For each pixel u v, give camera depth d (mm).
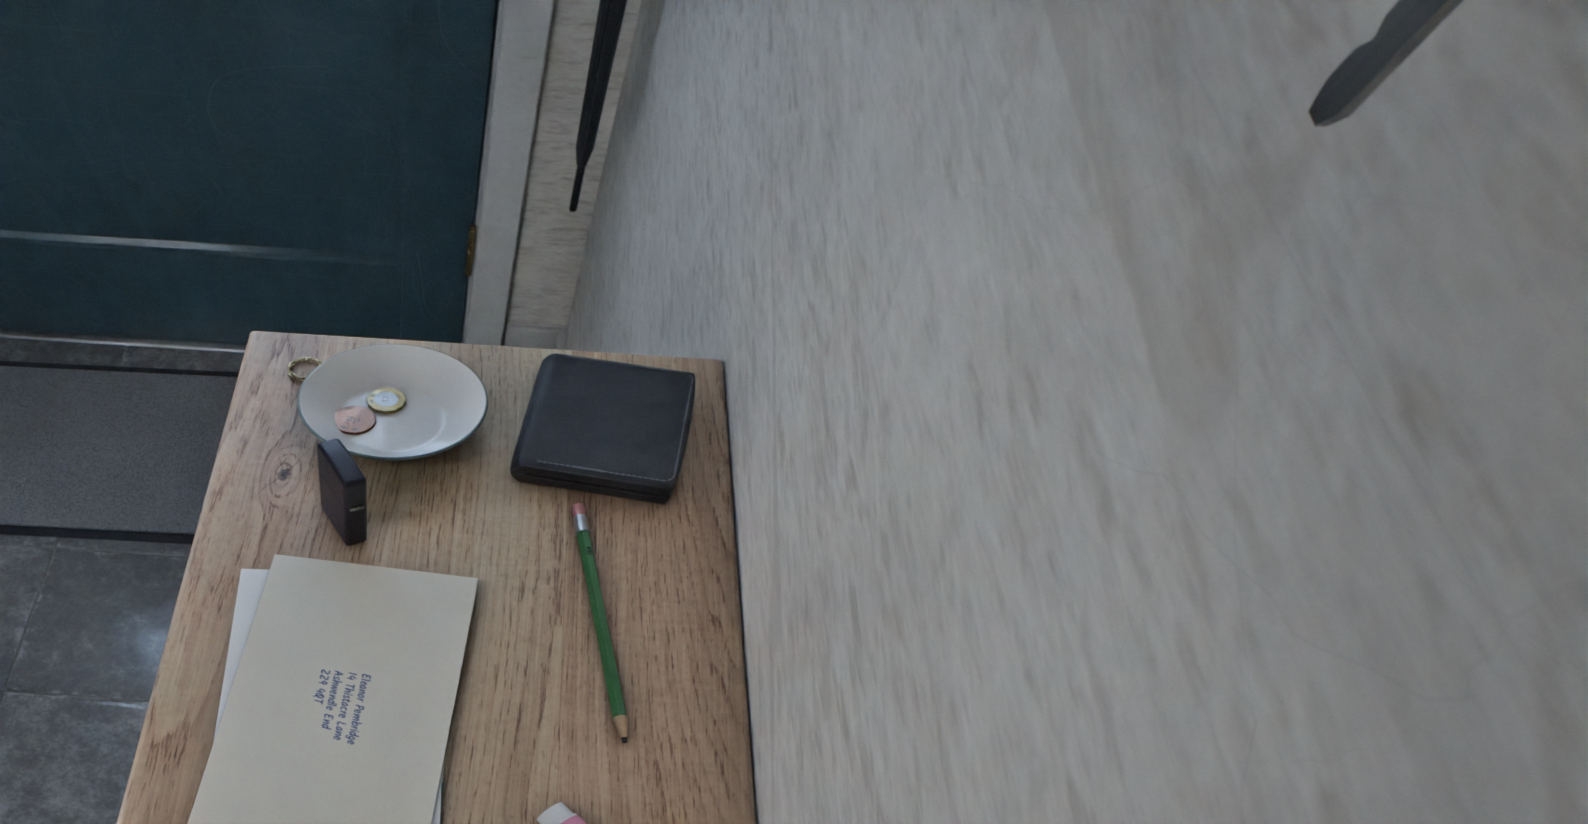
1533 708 156
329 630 527
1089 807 248
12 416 1733
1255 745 202
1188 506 228
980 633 306
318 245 1630
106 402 1750
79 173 1551
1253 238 221
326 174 1515
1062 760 261
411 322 1743
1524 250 167
